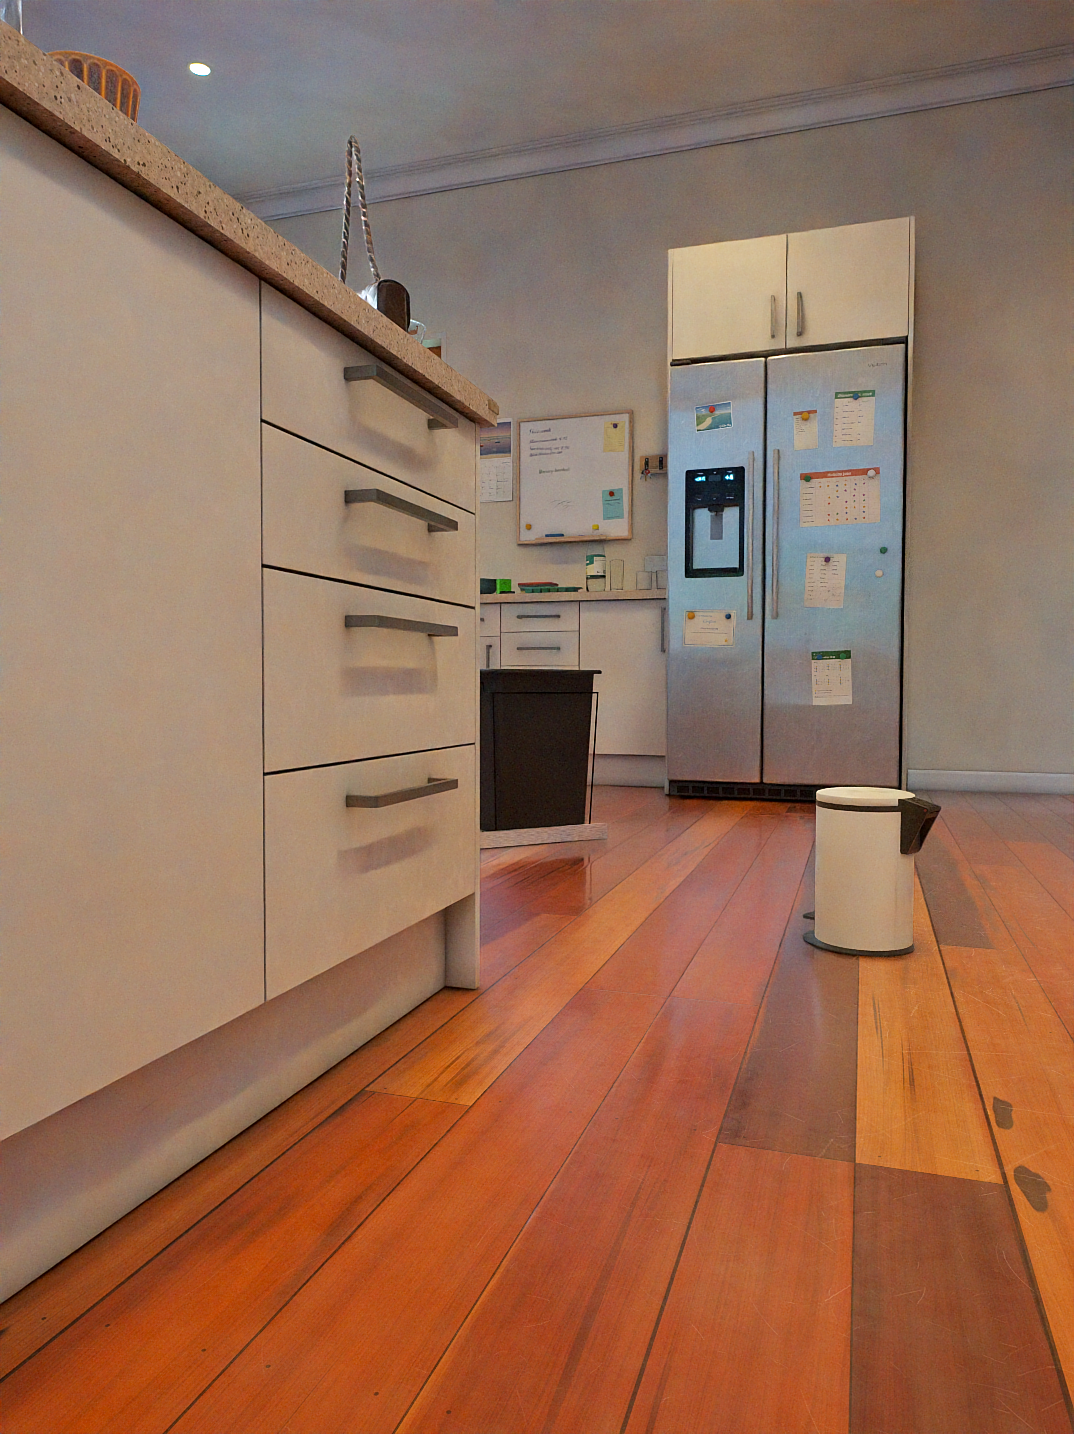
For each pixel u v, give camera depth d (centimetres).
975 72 420.5
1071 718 424.0
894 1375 66.3
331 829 108.4
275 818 98.0
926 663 441.6
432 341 514.7
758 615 392.2
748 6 383.0
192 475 85.2
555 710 290.2
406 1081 115.3
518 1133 102.0
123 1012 78.1
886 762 378.8
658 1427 61.6
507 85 433.9
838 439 380.4
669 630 403.7
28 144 68.2
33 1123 69.8
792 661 388.6
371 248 129.0
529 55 413.2
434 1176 93.1
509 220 496.3
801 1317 72.4
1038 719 428.1
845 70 422.6
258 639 94.8
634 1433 61.1
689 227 468.2
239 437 91.5
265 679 96.0
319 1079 115.9
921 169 435.6
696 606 399.8
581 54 412.4
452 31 398.1
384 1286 76.0
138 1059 79.8
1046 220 420.8
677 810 367.2
